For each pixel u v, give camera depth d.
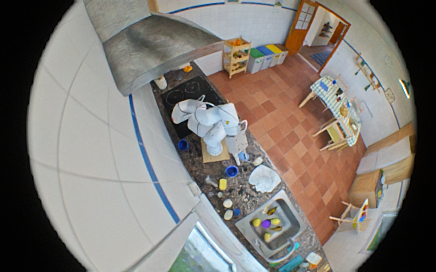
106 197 0.118
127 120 0.353
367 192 0.900
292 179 1.747
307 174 1.766
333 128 1.612
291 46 2.606
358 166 1.729
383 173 0.745
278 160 1.873
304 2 1.197
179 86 1.260
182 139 0.961
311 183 1.699
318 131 1.906
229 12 1.366
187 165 0.947
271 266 0.560
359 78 1.542
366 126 1.800
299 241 0.670
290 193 0.877
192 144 1.034
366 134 1.851
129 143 0.303
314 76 2.729
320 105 2.334
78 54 0.105
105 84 0.255
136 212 0.169
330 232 1.210
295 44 2.590
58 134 0.057
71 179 0.062
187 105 0.741
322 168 1.791
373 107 1.393
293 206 0.829
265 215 0.963
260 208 0.837
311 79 2.658
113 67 0.305
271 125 2.102
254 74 2.561
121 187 0.174
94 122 0.168
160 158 0.513
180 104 0.723
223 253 0.494
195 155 1.000
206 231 0.565
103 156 0.164
